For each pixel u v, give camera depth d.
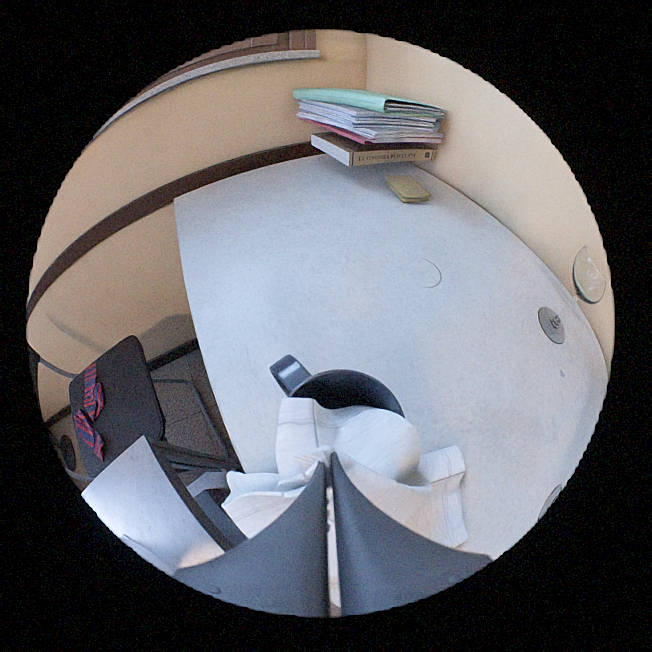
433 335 0.286
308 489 0.085
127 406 0.517
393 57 0.366
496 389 0.243
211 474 0.695
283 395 0.250
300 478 0.126
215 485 0.675
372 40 0.331
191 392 1.008
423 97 0.420
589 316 0.292
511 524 0.145
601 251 0.194
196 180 0.573
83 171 0.321
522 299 0.317
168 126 0.413
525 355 0.264
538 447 0.194
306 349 0.279
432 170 0.557
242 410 0.241
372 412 0.183
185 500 0.318
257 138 0.575
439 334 0.286
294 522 0.062
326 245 0.376
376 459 0.145
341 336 0.287
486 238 0.400
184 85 0.329
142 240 0.621
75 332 0.653
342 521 0.064
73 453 0.717
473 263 0.358
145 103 0.301
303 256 0.362
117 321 0.764
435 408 0.237
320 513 0.069
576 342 0.268
